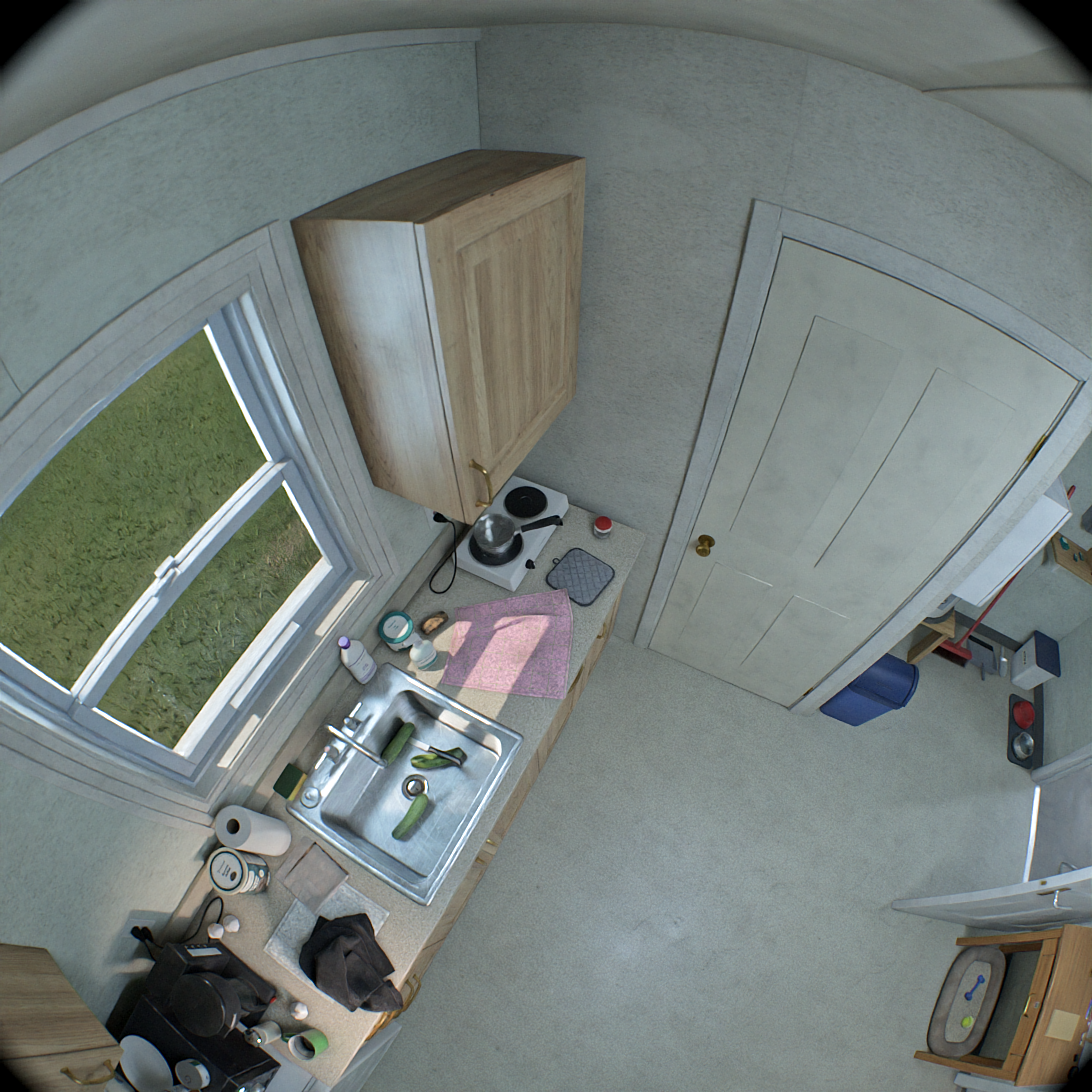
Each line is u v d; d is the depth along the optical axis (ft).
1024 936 3.658
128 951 2.613
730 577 6.010
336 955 3.243
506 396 3.570
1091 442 4.532
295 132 1.967
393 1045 4.782
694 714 7.697
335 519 4.069
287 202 2.213
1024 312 2.242
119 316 1.650
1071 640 6.671
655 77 2.394
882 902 5.694
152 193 1.492
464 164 2.850
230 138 1.666
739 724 7.572
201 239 1.878
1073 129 0.575
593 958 5.635
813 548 5.008
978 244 2.146
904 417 3.439
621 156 2.994
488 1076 4.578
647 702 7.834
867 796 6.725
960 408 3.071
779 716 7.616
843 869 6.098
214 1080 2.035
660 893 6.143
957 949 4.931
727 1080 4.369
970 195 1.937
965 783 6.609
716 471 4.934
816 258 2.926
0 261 0.981
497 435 3.697
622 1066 4.656
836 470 4.168
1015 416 2.807
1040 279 1.995
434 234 2.128
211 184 1.744
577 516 6.141
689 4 1.161
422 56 2.297
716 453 4.766
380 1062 4.597
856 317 3.091
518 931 5.870
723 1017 4.992
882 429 3.634
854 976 5.071
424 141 2.821
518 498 5.939
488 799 4.256
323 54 1.704
